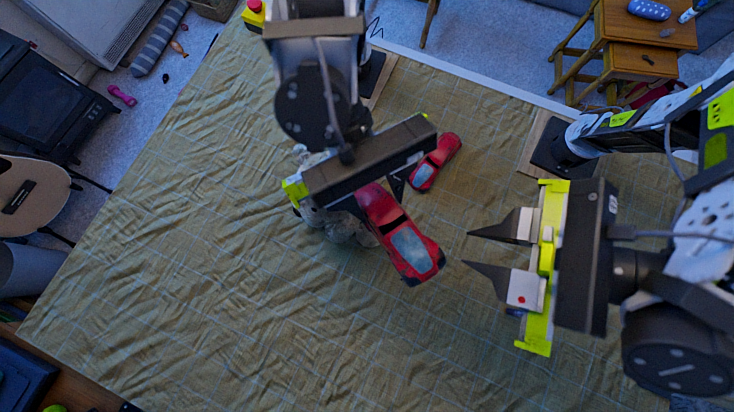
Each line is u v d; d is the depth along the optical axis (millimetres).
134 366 675
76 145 1568
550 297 317
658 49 1288
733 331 208
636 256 285
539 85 1720
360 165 264
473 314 691
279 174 784
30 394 880
